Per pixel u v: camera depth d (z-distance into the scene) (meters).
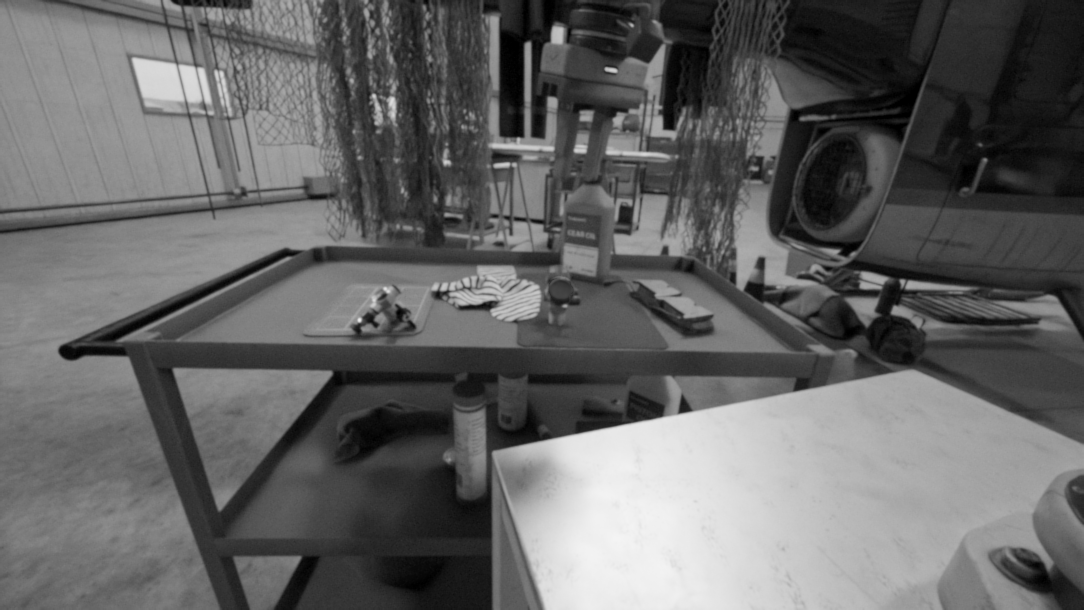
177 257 3.933
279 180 7.210
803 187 2.418
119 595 1.083
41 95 4.632
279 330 0.634
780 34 1.847
